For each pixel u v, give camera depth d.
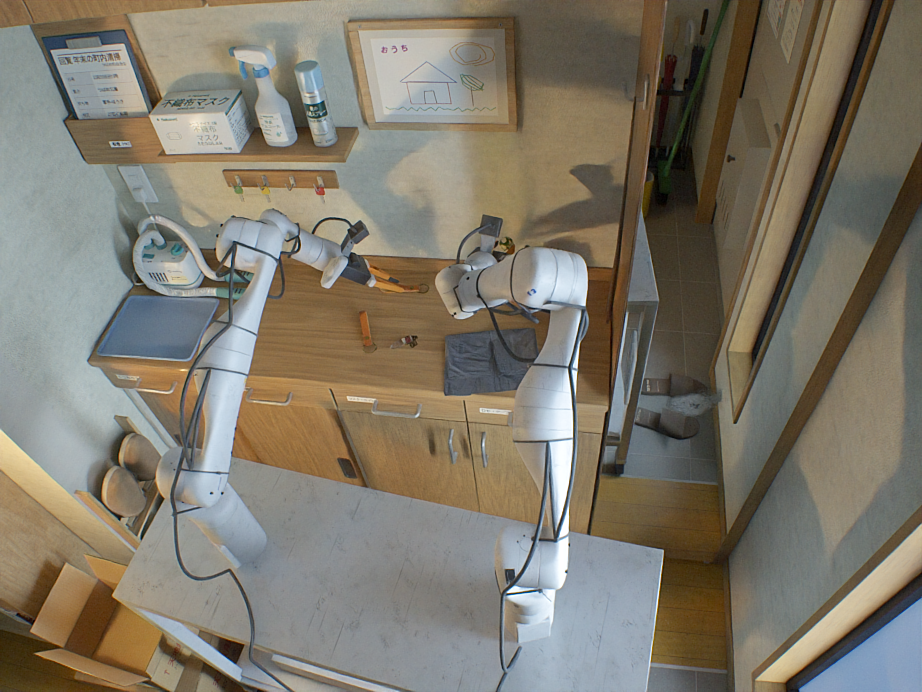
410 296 1.752
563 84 1.342
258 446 1.992
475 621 1.231
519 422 0.996
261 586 1.303
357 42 1.320
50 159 1.515
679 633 2.010
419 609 1.253
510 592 0.999
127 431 1.877
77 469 1.693
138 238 1.735
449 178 1.572
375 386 1.577
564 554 0.974
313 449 1.948
